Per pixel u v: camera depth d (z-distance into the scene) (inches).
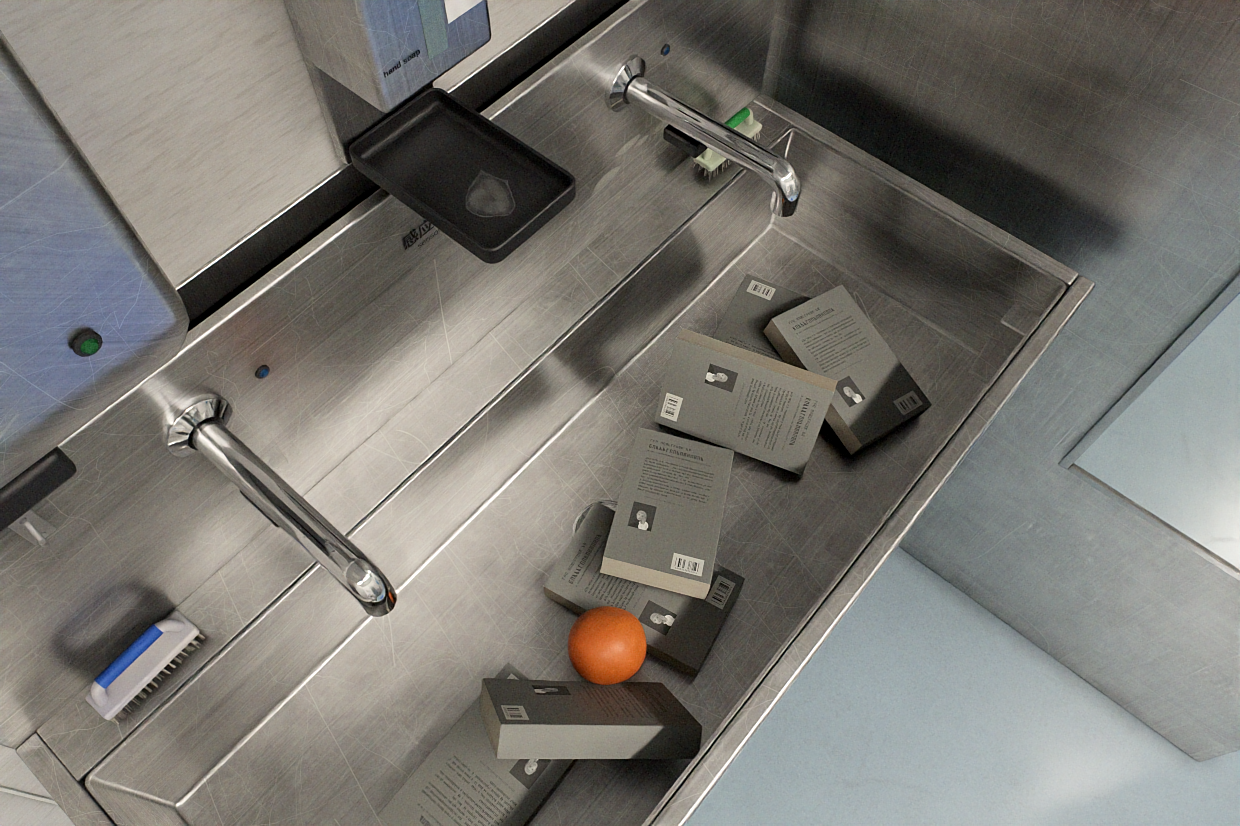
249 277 26.61
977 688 63.23
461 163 26.42
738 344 43.12
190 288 25.14
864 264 45.56
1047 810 59.48
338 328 29.13
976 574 63.59
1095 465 47.92
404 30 21.18
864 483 40.93
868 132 43.65
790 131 42.63
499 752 29.82
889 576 67.11
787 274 46.62
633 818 34.14
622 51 32.43
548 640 37.36
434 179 26.11
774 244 47.57
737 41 38.77
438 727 35.67
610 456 41.48
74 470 19.14
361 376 31.70
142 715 29.47
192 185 23.38
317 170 26.41
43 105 12.65
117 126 20.87
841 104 43.61
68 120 19.91
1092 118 35.77
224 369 26.17
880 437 41.43
